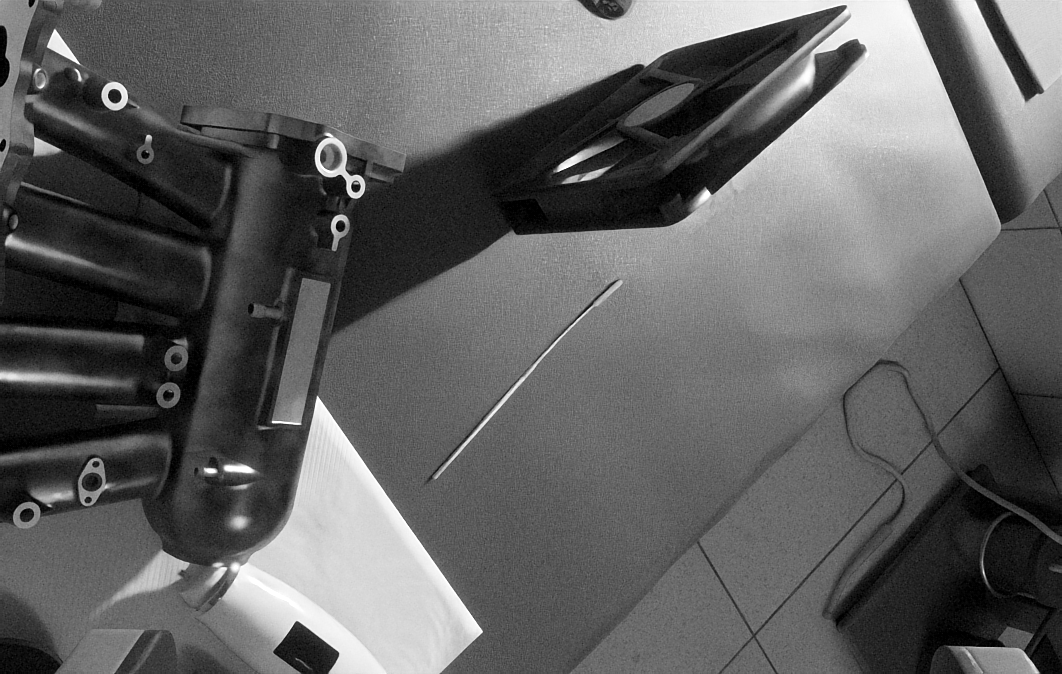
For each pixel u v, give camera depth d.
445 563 0.620
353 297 0.585
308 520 0.578
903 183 0.777
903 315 0.787
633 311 0.672
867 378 1.733
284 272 0.488
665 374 0.686
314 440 0.576
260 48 0.556
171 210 0.495
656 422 0.686
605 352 0.664
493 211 0.622
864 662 1.732
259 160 0.484
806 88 0.539
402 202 0.595
